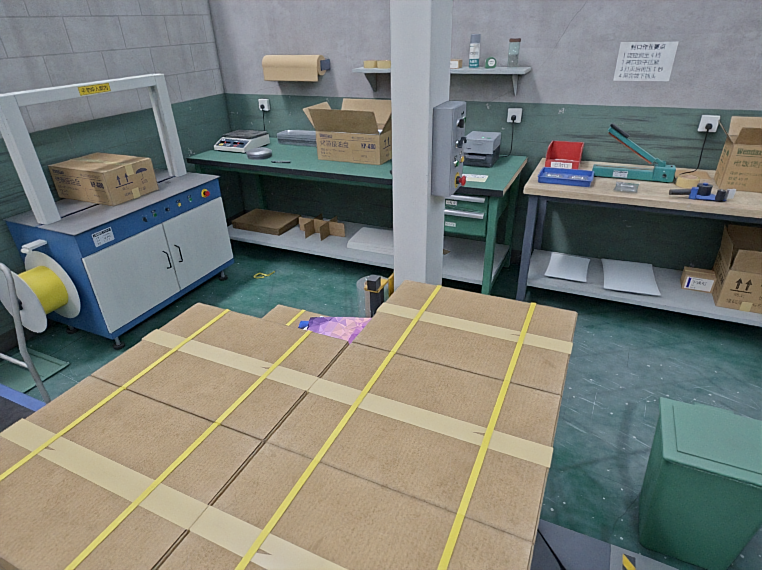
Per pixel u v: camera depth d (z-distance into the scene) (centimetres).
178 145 331.3
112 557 72.2
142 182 299.6
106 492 82.5
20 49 273.0
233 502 79.9
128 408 100.5
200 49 388.3
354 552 71.7
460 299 134.7
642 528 173.5
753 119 261.9
